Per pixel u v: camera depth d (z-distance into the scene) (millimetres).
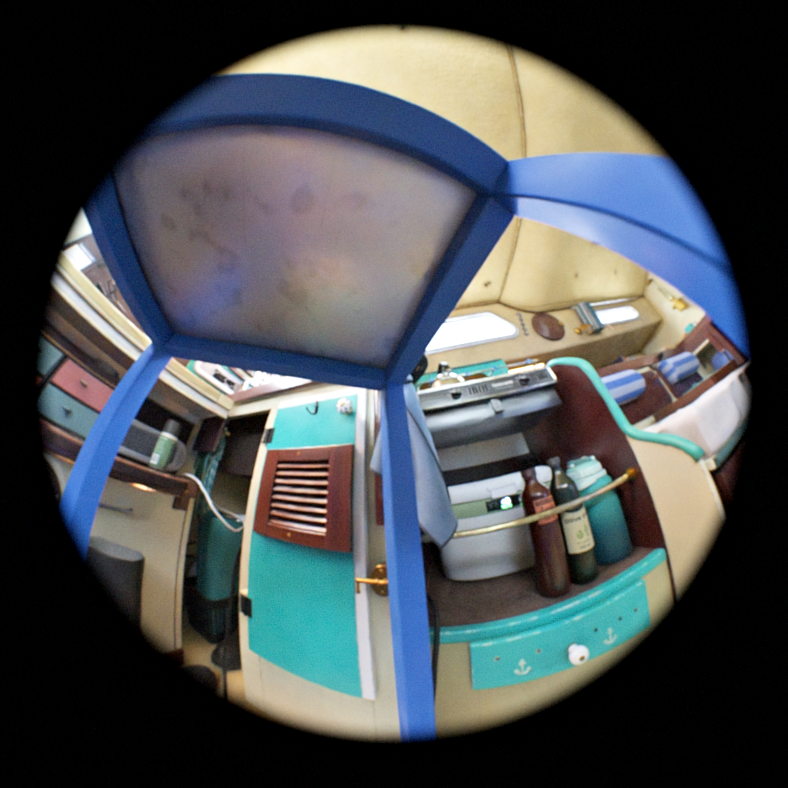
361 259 155
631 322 747
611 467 262
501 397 482
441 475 262
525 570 281
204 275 131
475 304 1164
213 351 193
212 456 440
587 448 353
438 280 158
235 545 364
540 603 149
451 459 792
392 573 135
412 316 216
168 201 57
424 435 294
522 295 1029
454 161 71
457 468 760
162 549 159
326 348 249
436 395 522
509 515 375
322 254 146
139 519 143
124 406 97
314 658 104
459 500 439
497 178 76
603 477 248
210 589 223
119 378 245
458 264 136
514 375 491
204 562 275
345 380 266
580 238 678
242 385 813
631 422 428
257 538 252
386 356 273
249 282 153
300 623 147
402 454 214
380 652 119
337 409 364
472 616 177
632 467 200
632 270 677
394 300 196
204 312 167
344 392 427
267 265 144
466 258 131
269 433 407
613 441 263
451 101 287
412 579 128
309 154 74
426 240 142
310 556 224
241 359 208
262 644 110
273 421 456
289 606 167
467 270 140
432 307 173
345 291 182
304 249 139
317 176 89
